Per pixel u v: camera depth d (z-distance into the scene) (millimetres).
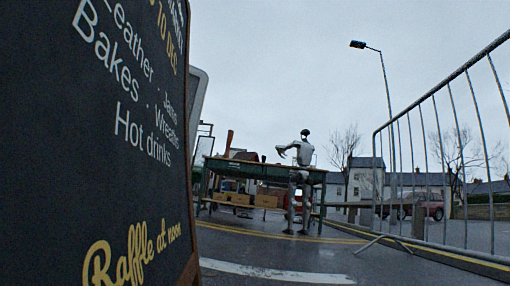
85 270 81
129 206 151
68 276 68
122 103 151
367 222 3936
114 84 136
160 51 271
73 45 83
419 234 1613
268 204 2684
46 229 61
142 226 173
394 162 5054
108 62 125
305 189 2434
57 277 61
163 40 286
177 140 384
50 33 65
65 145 80
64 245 70
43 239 58
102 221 108
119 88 145
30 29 53
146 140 209
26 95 55
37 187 60
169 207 280
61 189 75
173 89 365
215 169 2746
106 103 124
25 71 53
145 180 197
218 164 2706
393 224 4616
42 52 61
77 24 84
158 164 249
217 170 2822
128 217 146
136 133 181
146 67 212
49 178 67
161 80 279
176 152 368
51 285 56
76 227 82
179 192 362
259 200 2712
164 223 245
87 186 97
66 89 81
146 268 163
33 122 59
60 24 70
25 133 55
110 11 119
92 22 98
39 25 57
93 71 106
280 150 2737
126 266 127
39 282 51
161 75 279
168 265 231
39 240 56
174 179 332
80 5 83
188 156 476
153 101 240
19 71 51
